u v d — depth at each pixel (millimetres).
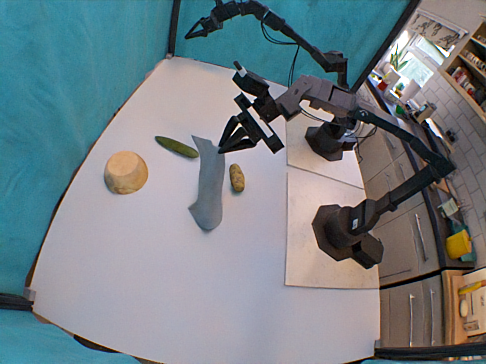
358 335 490
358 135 1708
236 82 292
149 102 754
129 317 386
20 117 251
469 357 335
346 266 599
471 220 864
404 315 797
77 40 326
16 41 162
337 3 654
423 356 291
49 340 223
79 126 492
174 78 880
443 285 618
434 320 599
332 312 518
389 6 576
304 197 697
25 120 268
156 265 472
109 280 416
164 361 354
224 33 886
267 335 448
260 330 452
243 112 382
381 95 1453
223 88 927
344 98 329
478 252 738
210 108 823
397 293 915
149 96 773
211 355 391
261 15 426
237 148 400
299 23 788
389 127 315
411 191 388
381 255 594
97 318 358
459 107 1038
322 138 824
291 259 567
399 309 850
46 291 336
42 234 394
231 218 597
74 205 475
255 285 513
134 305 405
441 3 947
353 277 584
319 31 802
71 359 213
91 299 376
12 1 105
